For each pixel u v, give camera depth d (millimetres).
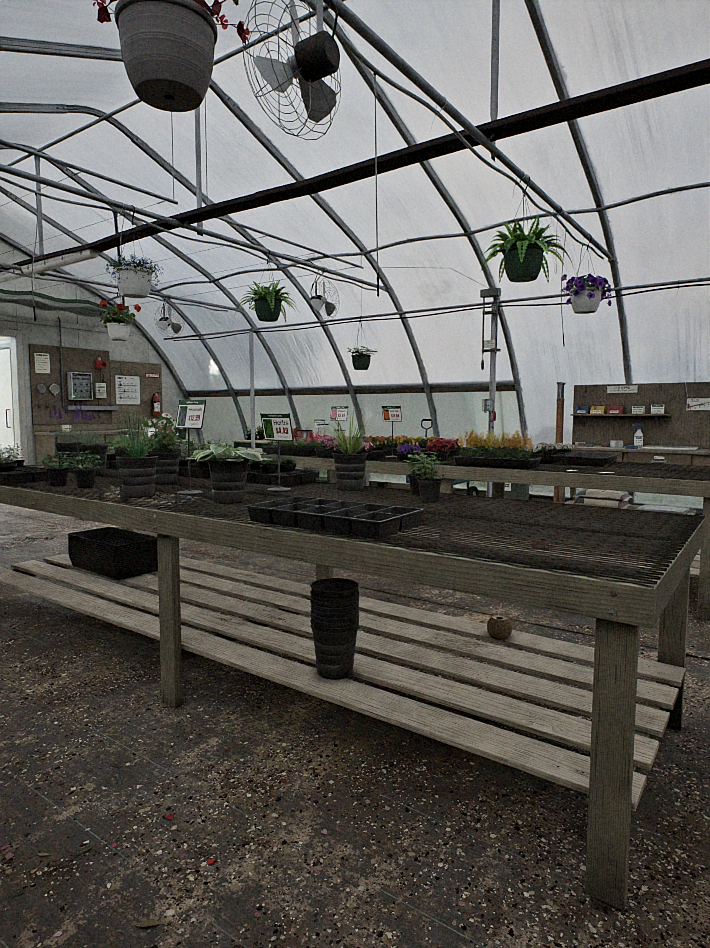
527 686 2015
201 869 1525
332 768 1959
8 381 9494
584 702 1904
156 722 2246
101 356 9205
